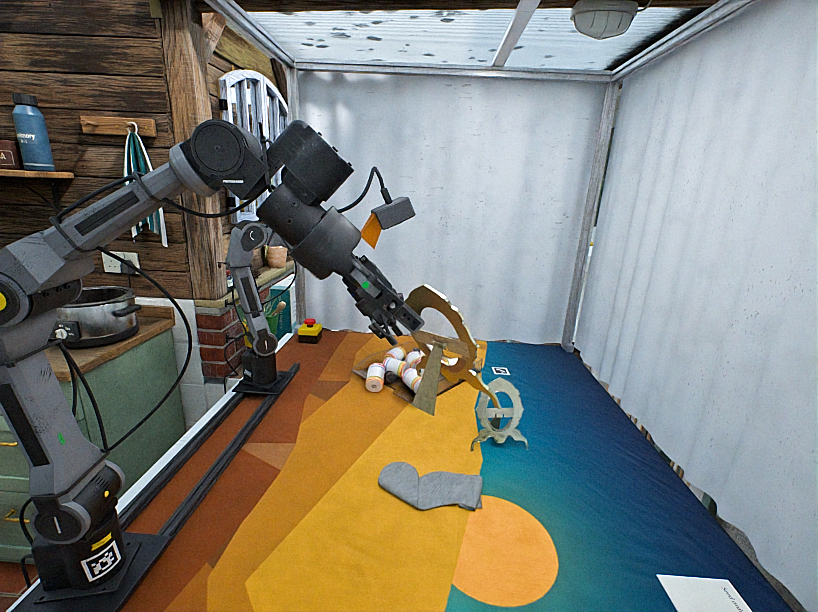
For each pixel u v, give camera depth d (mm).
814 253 587
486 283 1484
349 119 1345
